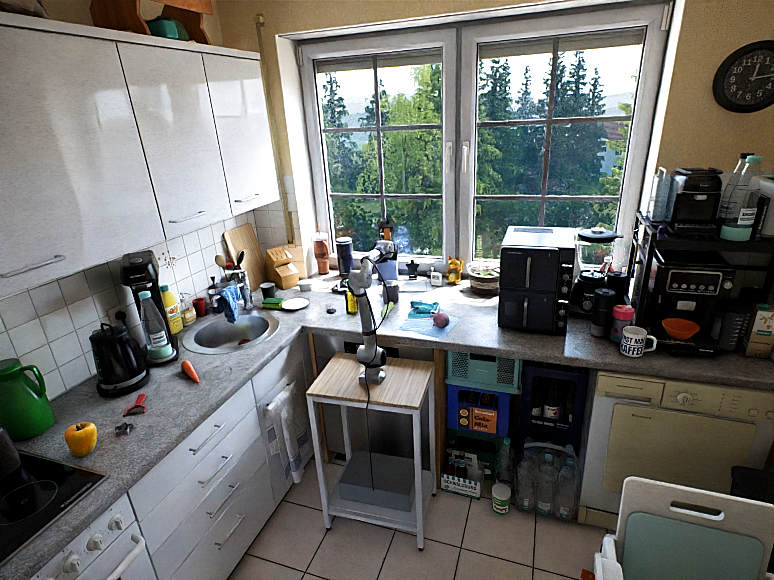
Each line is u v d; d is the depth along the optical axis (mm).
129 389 1677
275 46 2287
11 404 1421
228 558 1792
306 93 2518
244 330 2316
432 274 2519
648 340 1751
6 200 1198
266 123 2228
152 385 1727
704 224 1681
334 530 2087
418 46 2248
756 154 1815
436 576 1861
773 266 1889
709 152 1861
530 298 1900
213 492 1672
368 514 1986
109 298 1860
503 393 2089
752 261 1955
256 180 2188
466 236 2522
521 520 2087
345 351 2145
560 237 1939
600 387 1756
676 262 1683
